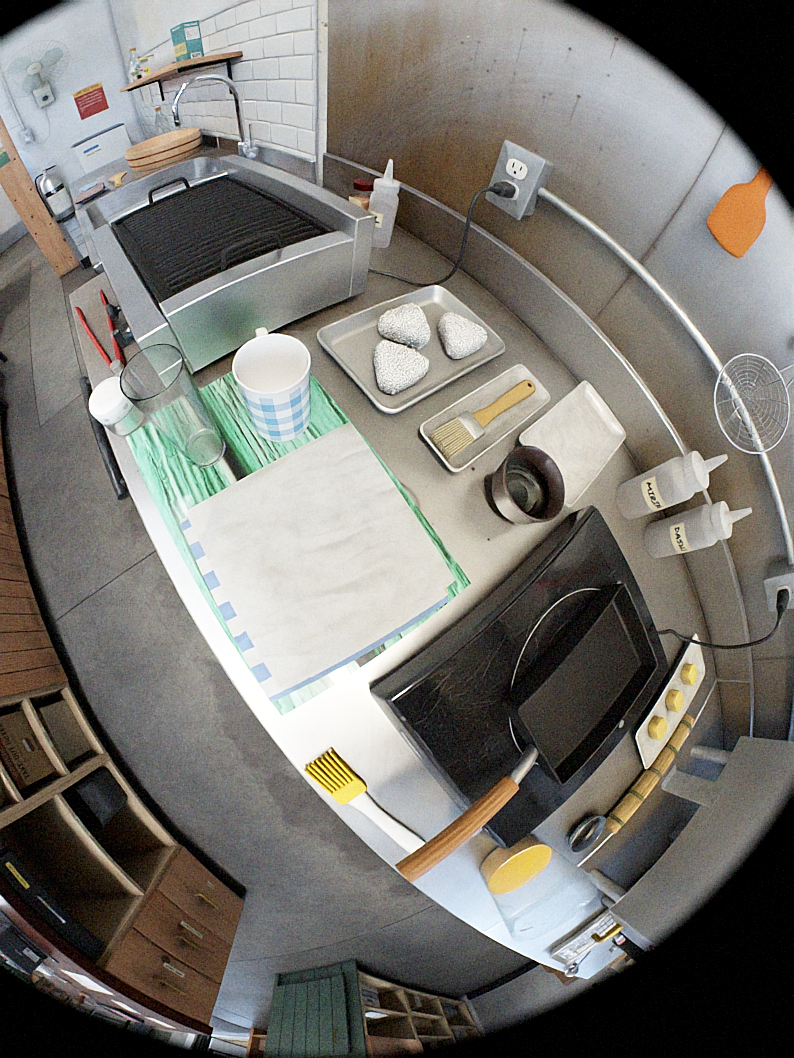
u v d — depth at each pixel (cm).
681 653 28.7
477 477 37.8
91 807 65.6
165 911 43.4
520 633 26.6
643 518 36.0
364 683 31.7
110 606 119.0
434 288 44.6
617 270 25.0
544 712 23.9
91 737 93.1
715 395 17.7
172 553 35.6
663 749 23.0
